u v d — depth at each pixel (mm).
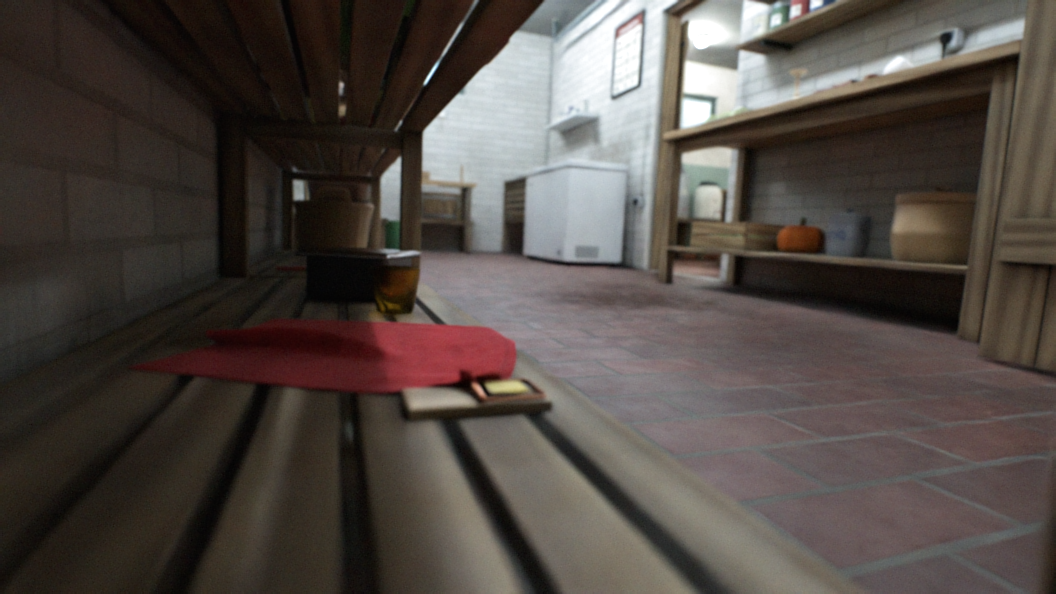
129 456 280
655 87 4288
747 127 2536
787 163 3022
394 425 343
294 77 815
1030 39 1233
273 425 333
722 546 223
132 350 502
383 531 223
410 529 226
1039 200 1219
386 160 1819
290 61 733
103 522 218
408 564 202
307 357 496
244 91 917
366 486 264
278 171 2262
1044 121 1209
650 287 2905
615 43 4878
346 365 475
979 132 2098
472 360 515
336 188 1923
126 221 637
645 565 208
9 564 204
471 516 238
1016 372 1223
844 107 2044
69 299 500
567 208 4364
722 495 269
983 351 1332
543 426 376
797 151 2955
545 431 373
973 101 1968
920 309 2321
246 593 181
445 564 203
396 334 621
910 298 2363
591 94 5376
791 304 2405
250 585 186
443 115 6025
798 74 2327
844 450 709
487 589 190
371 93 896
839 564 453
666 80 4252
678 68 4372
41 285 451
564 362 1128
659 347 1327
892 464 669
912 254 1930
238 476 265
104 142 574
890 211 2450
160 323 629
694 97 7116
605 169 4426
